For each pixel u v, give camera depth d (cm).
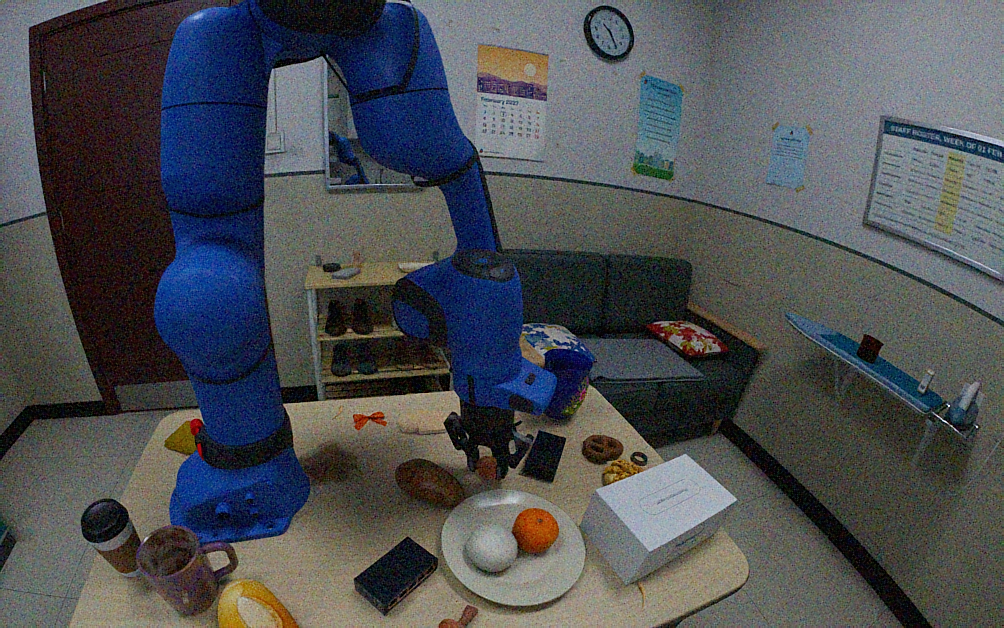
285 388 205.5
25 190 128.5
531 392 46.6
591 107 156.5
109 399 189.2
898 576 76.7
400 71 32.9
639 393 146.7
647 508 46.1
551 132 161.4
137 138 132.4
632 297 184.7
